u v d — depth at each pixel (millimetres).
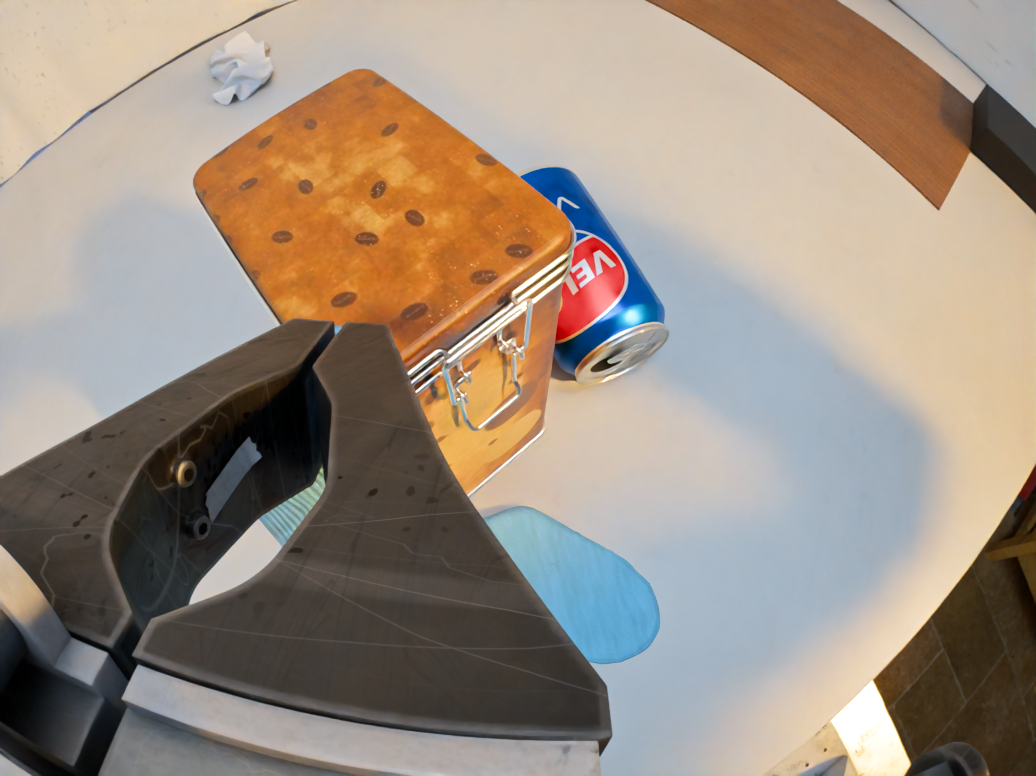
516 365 171
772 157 380
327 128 153
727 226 351
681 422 300
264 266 134
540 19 451
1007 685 836
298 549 51
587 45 432
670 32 446
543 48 429
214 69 406
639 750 234
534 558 270
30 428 300
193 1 420
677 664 251
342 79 164
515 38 436
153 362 318
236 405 77
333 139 151
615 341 255
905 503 277
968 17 436
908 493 280
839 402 303
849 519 276
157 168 390
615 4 466
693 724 238
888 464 287
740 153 380
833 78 429
